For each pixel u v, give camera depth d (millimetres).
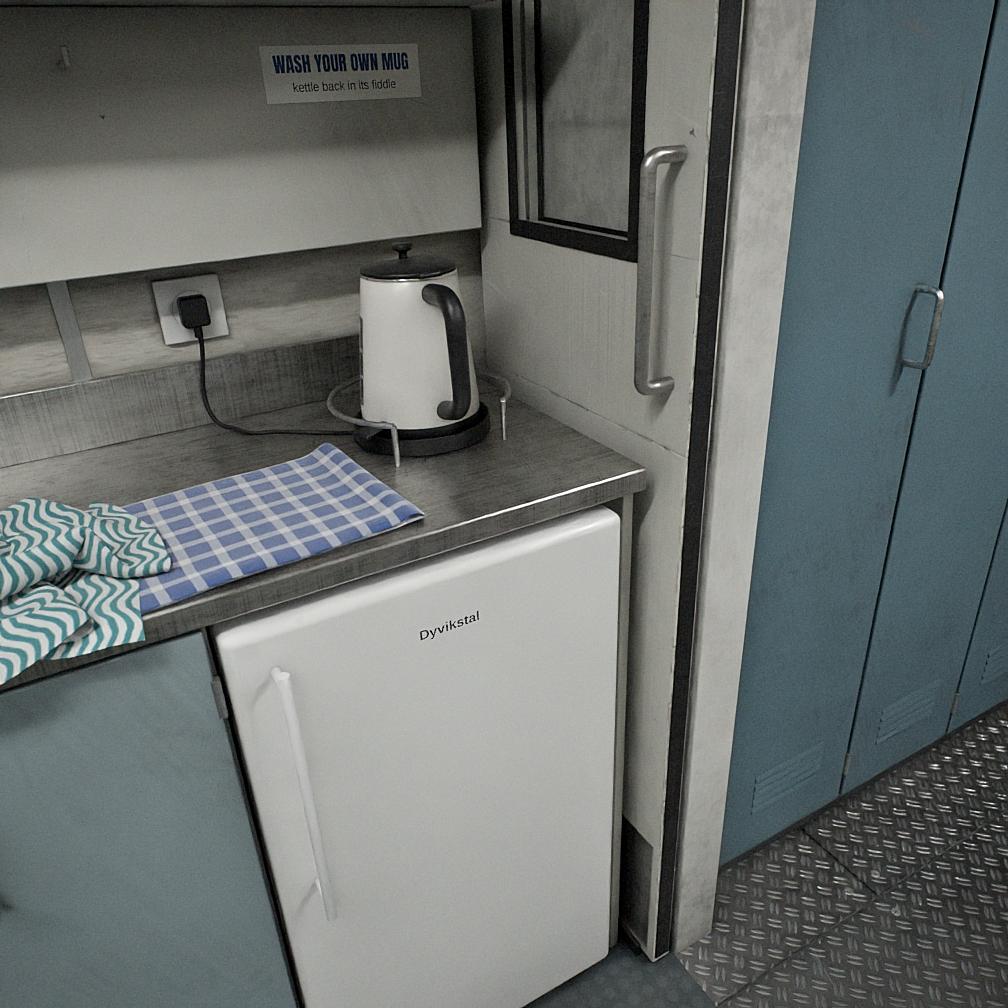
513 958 1195
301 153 1008
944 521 1333
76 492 971
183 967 909
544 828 1115
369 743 902
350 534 836
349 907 984
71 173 899
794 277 955
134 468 1028
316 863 875
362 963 1034
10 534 838
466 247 1265
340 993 1034
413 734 929
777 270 896
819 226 944
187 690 782
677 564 1005
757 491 1021
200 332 1090
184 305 1063
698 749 1174
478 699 959
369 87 1018
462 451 1033
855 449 1140
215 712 806
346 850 946
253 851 896
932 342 1073
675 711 1111
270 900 963
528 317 1163
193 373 1120
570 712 1050
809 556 1182
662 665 1092
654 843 1238
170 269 1070
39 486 991
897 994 1301
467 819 1030
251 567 782
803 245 943
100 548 750
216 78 933
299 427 1132
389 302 966
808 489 1121
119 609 725
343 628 827
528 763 1047
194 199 969
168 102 919
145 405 1105
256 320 1149
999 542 1456
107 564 755
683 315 880
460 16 1041
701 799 1228
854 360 1066
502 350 1256
